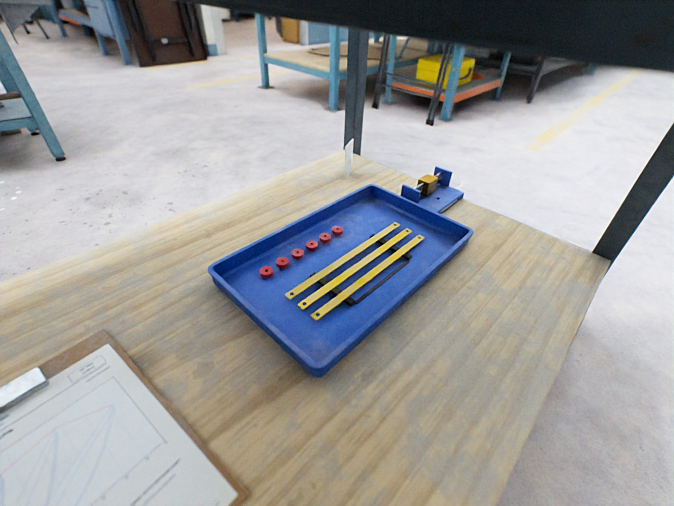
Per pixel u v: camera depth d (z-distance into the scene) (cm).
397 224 72.4
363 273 61.5
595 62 18.9
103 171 130.6
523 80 288.2
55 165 132.6
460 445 39.5
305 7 30.8
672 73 17.2
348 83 94.3
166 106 195.1
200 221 72.8
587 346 75.6
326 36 395.7
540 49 20.3
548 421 62.2
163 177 128.8
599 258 68.3
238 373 45.6
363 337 49.7
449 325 53.4
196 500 34.1
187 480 35.4
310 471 36.8
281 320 52.4
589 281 62.8
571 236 108.9
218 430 39.8
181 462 36.6
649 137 185.9
